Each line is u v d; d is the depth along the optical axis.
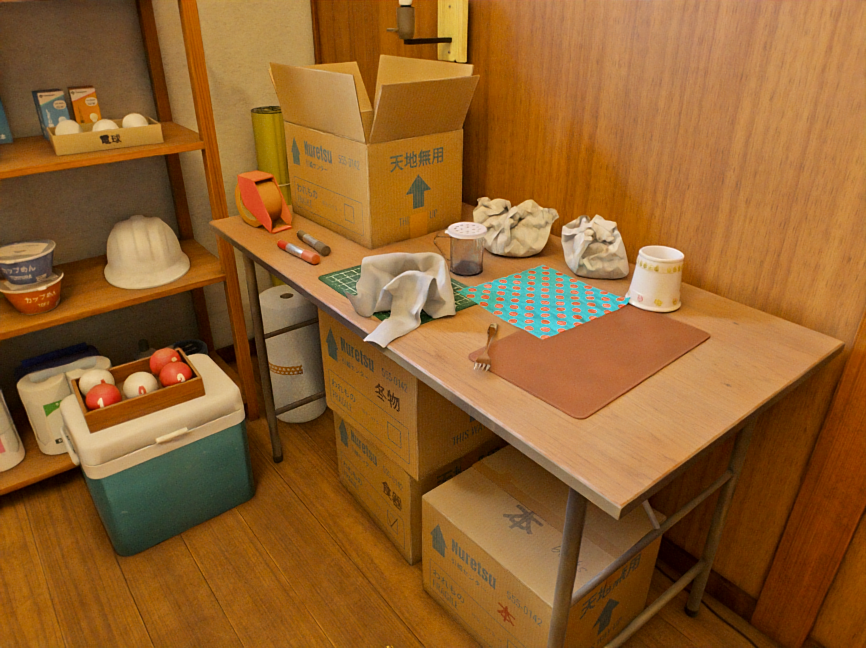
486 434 1.532
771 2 1.040
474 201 1.796
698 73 1.176
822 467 1.189
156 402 1.536
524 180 1.616
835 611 1.269
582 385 0.946
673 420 0.872
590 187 1.456
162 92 1.909
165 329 2.260
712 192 1.224
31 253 1.571
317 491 1.825
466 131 1.736
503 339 1.071
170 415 1.536
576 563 0.916
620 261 1.264
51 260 1.623
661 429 0.854
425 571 1.484
